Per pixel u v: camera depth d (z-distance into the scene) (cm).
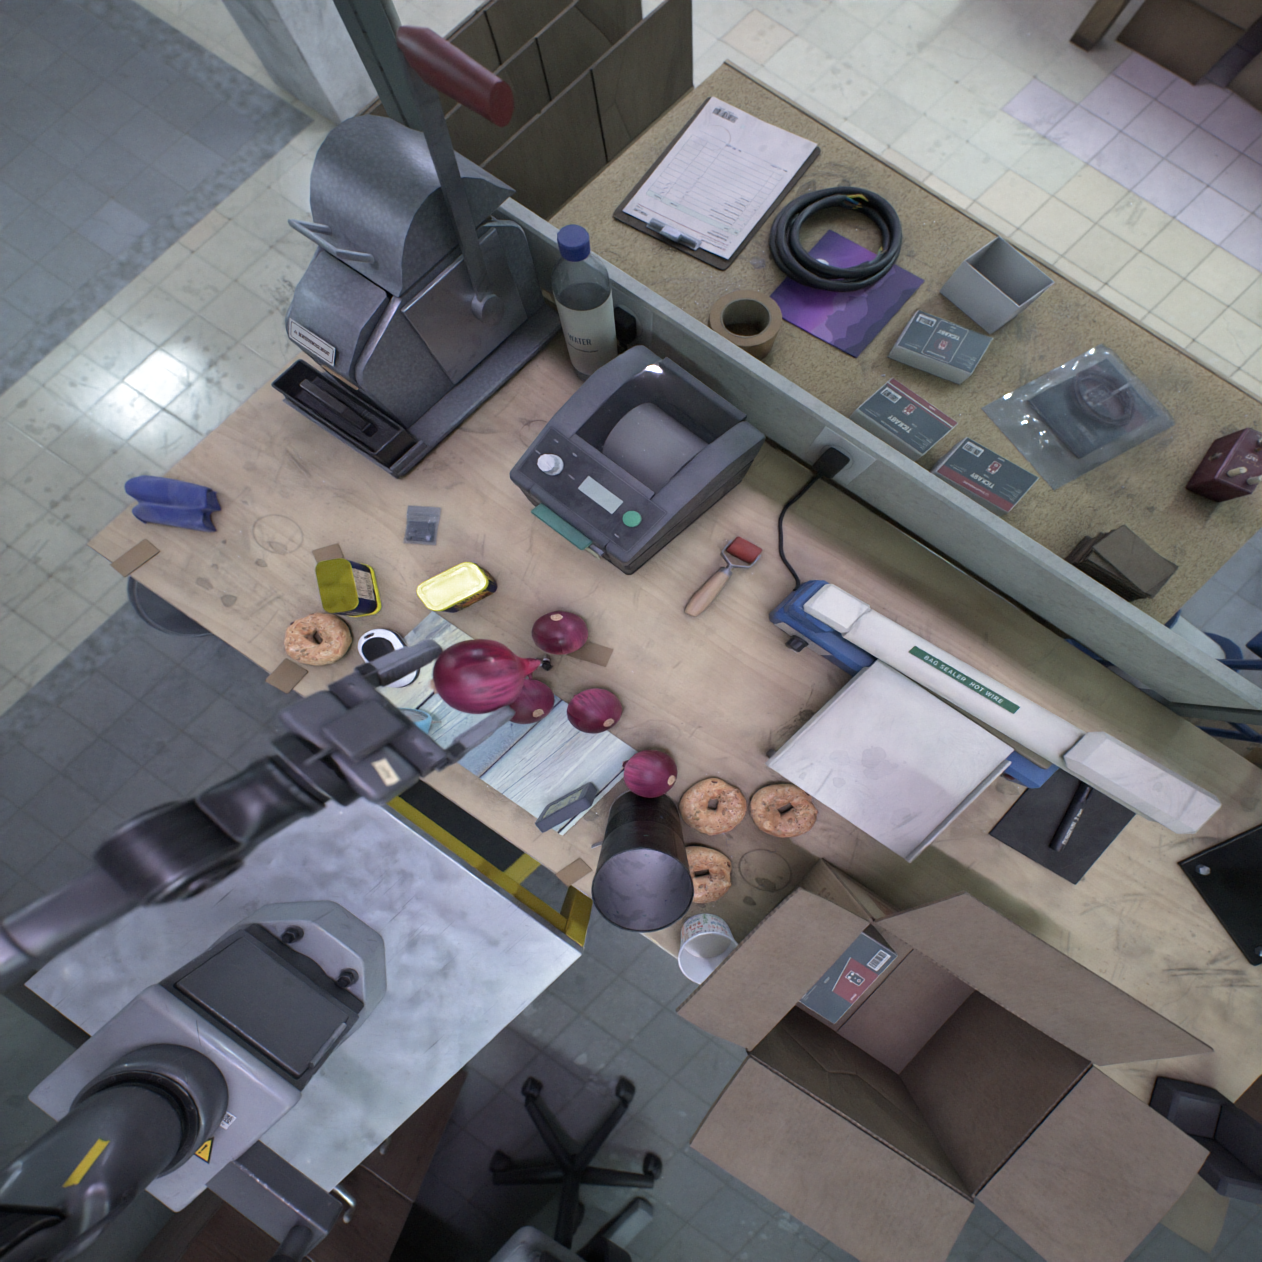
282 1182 43.9
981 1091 53.4
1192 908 62.8
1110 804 63.2
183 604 64.9
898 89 161.2
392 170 43.2
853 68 161.6
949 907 44.3
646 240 75.6
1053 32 162.1
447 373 60.7
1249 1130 56.1
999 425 74.1
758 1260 143.8
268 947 54.9
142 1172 37.0
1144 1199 44.5
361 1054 60.4
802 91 161.3
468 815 118.4
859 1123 47.7
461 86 32.7
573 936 63.1
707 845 63.3
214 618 64.8
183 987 46.0
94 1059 43.5
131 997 60.7
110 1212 34.3
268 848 61.6
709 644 64.5
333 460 65.8
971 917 44.0
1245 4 142.5
